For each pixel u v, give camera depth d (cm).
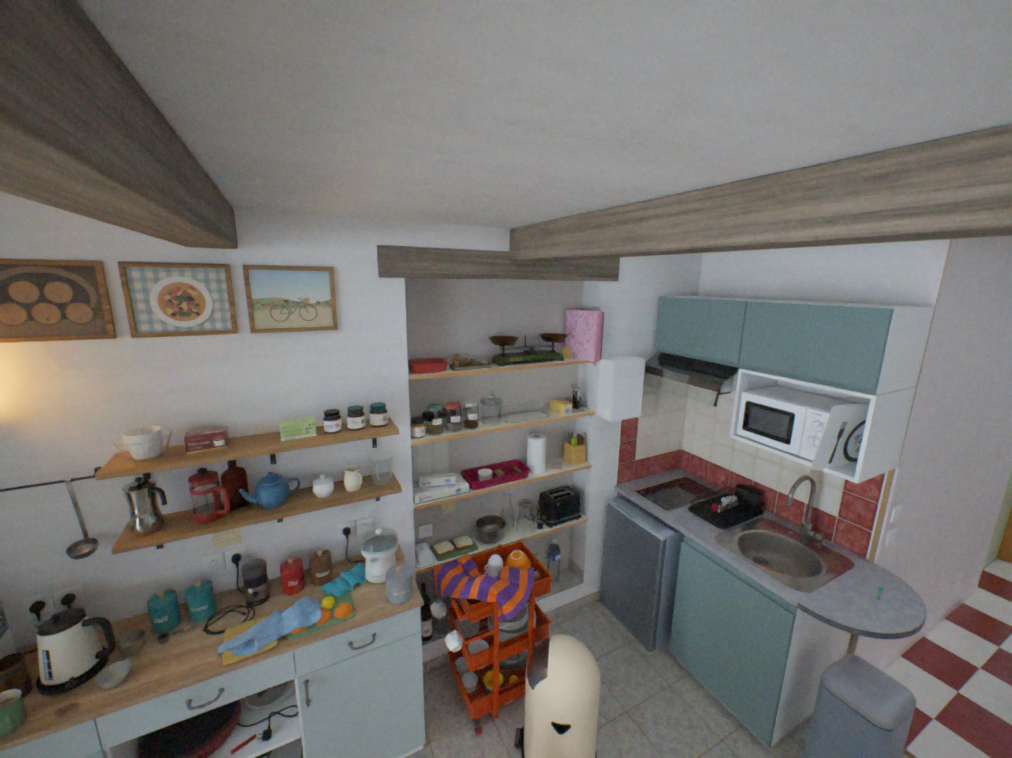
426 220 193.2
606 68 52.6
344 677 176.5
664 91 58.7
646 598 261.5
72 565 162.7
